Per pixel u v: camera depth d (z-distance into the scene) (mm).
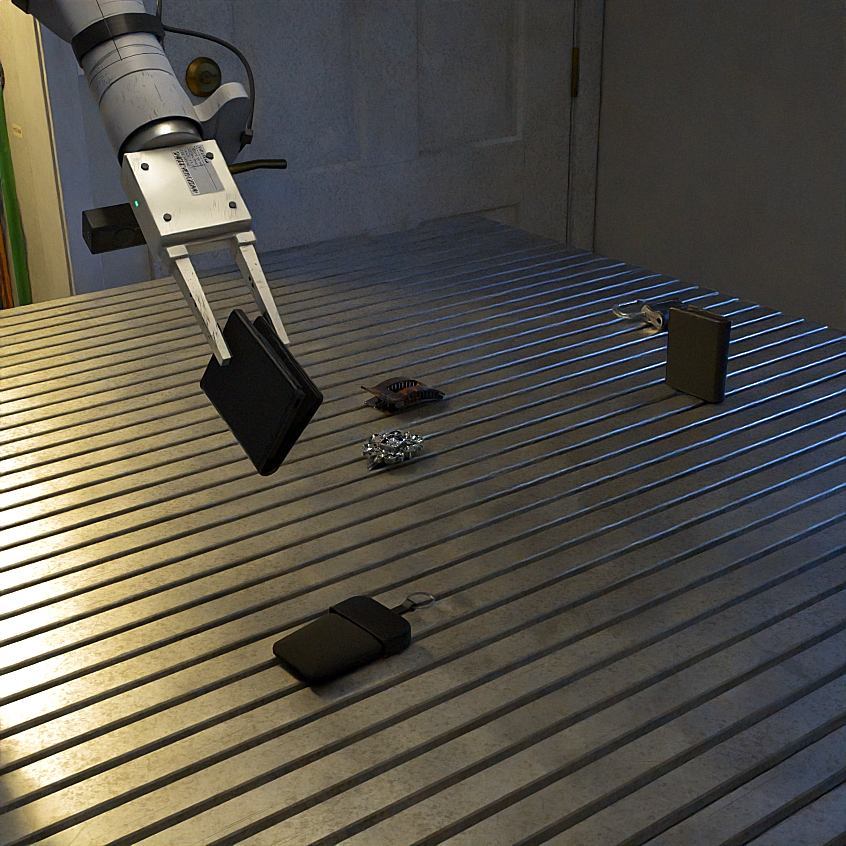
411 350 1671
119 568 1149
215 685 985
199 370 1611
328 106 2273
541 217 2665
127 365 1631
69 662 1011
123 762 906
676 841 815
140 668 1002
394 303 1854
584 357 1640
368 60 2289
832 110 2177
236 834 829
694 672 987
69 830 832
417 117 2395
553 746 905
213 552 1174
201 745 912
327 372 1601
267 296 968
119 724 942
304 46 2205
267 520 1231
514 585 1112
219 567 1150
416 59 2351
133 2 1027
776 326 1737
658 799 852
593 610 1072
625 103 2582
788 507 1242
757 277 2408
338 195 2346
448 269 2011
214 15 2086
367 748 906
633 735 924
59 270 2111
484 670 993
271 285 1944
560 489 1284
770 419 1449
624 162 2627
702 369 1481
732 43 2319
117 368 1621
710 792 860
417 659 1008
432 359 1645
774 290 2382
